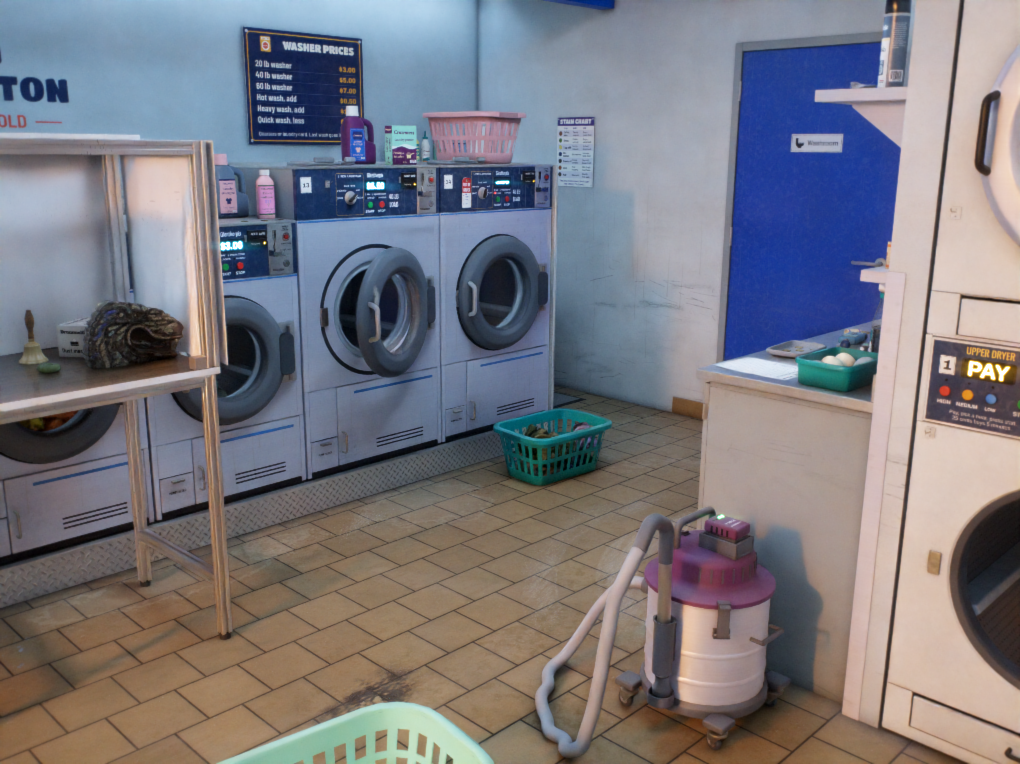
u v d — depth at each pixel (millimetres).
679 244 5576
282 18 5384
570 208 6109
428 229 4373
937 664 2496
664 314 5731
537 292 4889
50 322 3126
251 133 5350
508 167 4666
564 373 6377
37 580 3354
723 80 5206
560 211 6172
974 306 2283
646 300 5807
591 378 6218
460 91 6400
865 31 4631
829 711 2726
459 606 3329
